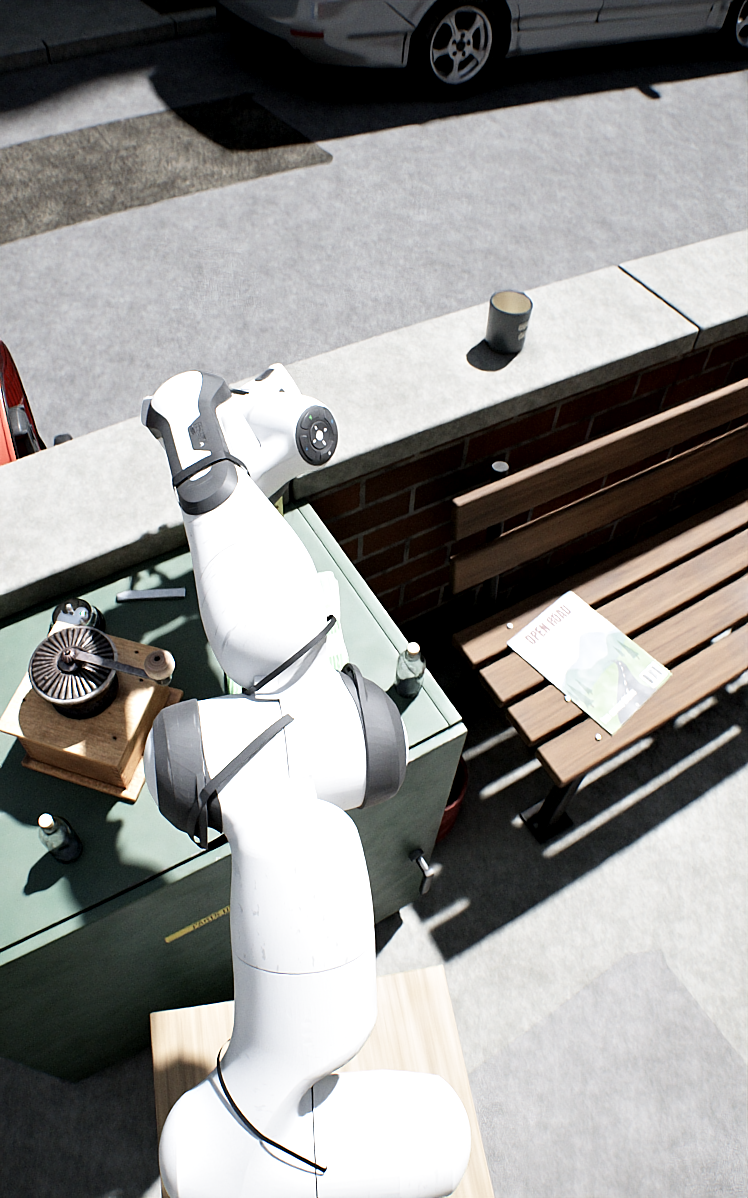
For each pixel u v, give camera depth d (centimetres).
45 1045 121.2
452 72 448.6
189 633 119.9
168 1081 93.1
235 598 65.7
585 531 172.9
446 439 144.7
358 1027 57.8
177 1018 97.7
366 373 148.3
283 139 418.8
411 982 101.2
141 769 105.4
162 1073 93.6
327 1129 58.9
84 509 126.5
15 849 99.1
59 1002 109.5
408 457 147.1
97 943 100.1
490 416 146.4
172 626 120.6
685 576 181.7
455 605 197.7
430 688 115.1
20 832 100.5
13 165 401.2
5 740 108.4
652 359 160.1
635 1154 147.7
